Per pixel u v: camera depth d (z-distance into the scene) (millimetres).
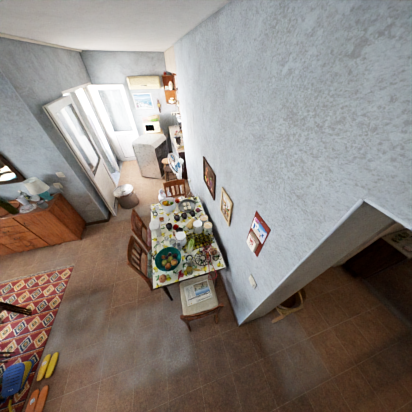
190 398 1448
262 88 637
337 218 444
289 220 638
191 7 814
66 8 830
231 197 1225
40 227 2273
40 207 2098
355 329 1826
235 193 1131
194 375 1555
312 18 404
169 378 1540
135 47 2779
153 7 815
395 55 282
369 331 1812
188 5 787
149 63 3735
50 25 1197
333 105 396
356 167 375
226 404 1423
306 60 440
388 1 278
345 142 387
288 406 1415
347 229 493
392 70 289
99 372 1570
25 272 2323
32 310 1960
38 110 1831
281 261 748
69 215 2516
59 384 1511
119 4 774
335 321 1883
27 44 1872
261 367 1597
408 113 281
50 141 1939
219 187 1480
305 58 442
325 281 2229
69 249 2611
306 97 462
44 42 2097
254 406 1415
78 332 1804
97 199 2805
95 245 2669
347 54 349
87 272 2323
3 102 1605
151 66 3781
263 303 1118
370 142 340
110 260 2466
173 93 4263
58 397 1452
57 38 1806
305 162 510
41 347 1705
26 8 831
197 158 2226
